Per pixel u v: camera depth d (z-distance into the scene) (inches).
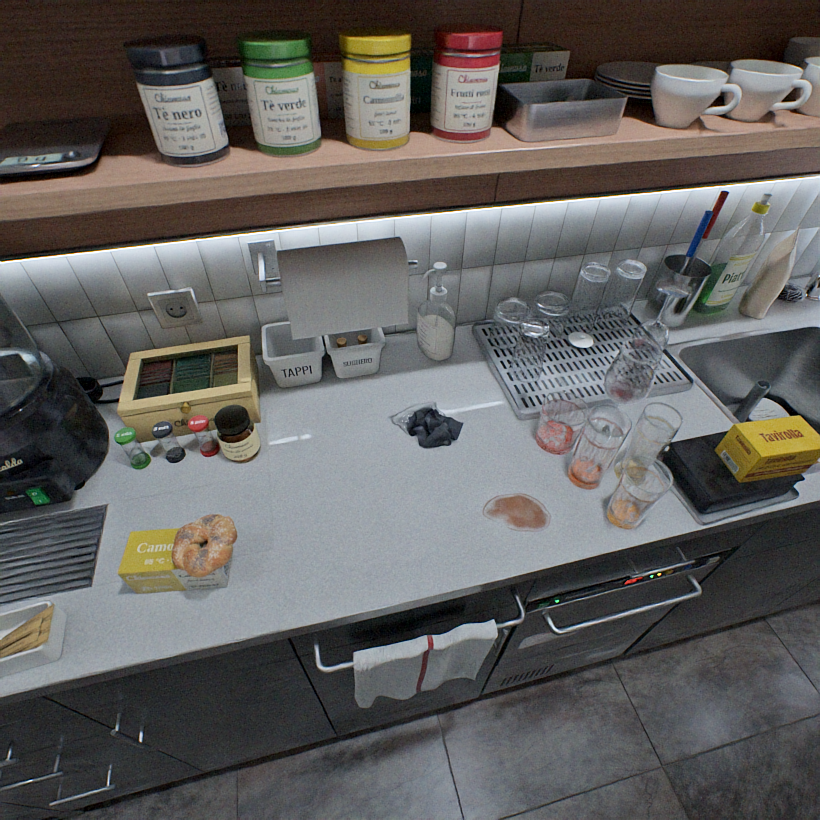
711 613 53.75
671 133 26.06
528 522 31.62
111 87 26.91
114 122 26.90
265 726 43.19
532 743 55.98
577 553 30.14
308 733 48.87
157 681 29.91
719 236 45.75
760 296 45.62
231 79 24.78
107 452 35.40
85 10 24.48
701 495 31.39
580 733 56.66
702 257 47.06
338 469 34.49
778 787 53.25
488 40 21.54
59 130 23.81
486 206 37.19
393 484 33.64
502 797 52.57
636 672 61.19
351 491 33.23
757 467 30.12
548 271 43.94
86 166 22.42
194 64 19.95
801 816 51.56
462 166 24.13
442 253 40.05
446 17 28.26
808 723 57.42
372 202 35.21
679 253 46.00
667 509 32.32
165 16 25.35
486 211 38.25
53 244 32.01
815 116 28.28
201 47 19.91
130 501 32.55
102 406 38.59
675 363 41.51
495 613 35.67
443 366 42.02
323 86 26.03
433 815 51.51
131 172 21.92
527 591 33.93
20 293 34.14
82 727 32.58
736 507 32.35
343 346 41.39
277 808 51.84
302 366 38.58
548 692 59.63
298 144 22.80
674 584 41.75
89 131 23.71
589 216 40.77
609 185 38.68
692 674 61.03
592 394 38.80
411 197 35.63
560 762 54.74
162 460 34.93
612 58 31.96
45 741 32.81
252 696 36.29
